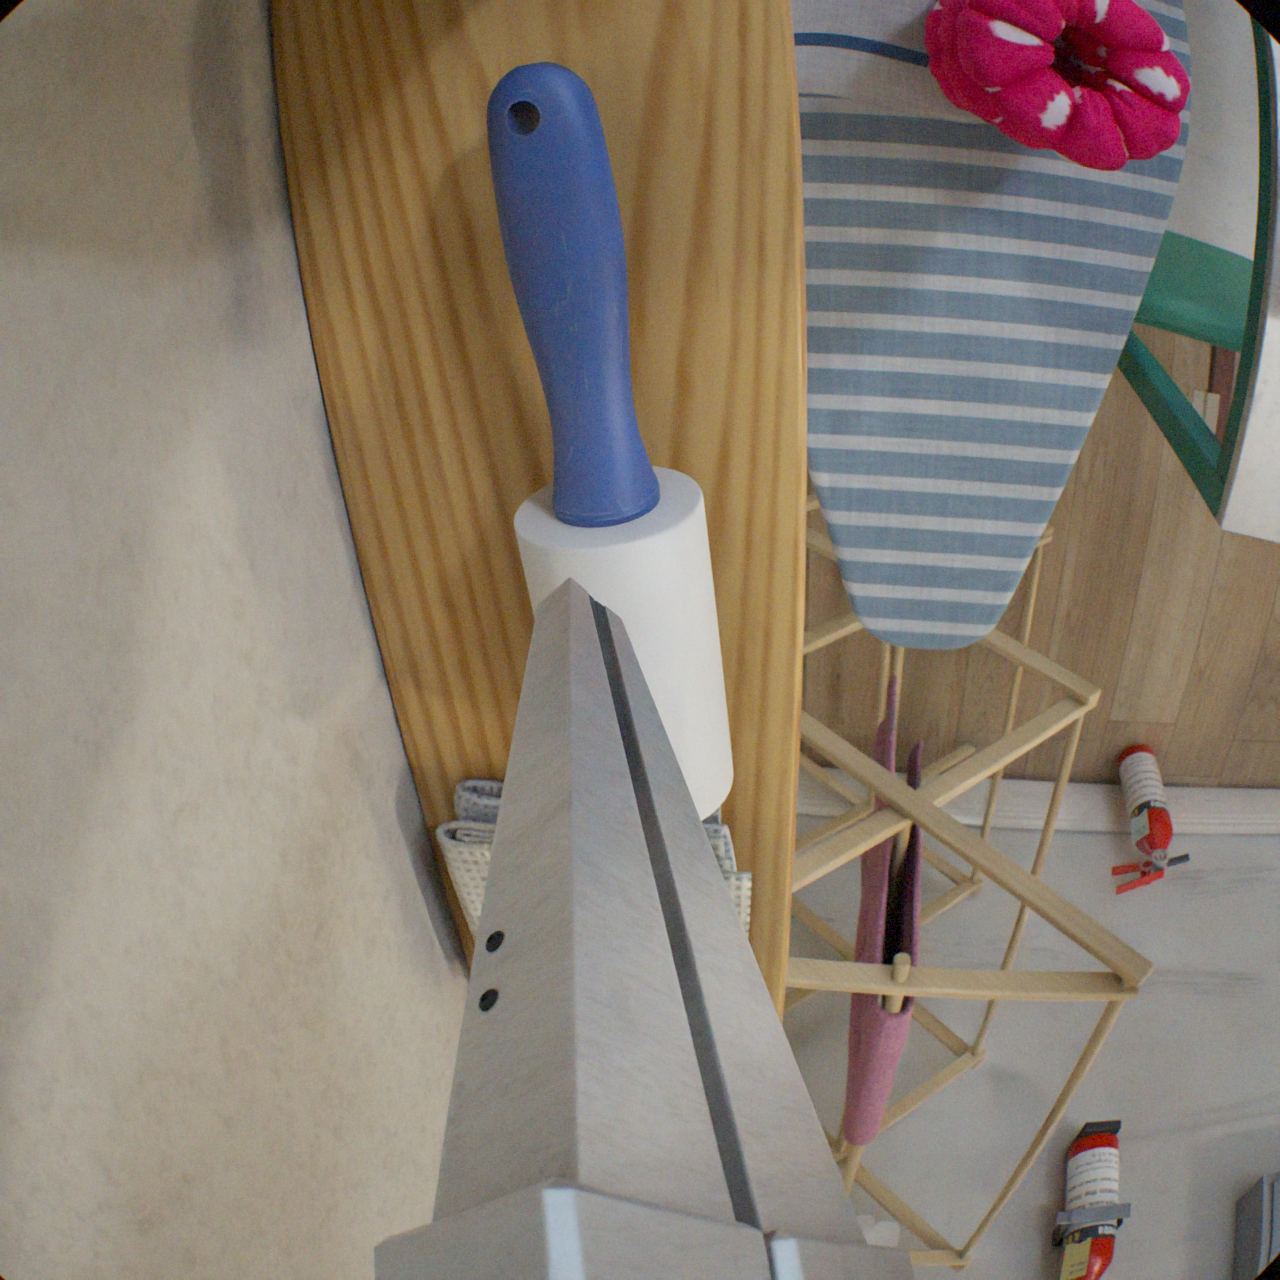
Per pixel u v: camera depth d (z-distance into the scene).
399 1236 0.068
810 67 0.538
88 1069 0.197
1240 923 1.500
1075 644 1.691
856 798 1.787
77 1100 0.191
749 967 0.112
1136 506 1.515
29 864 0.185
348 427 0.305
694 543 0.262
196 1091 0.244
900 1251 0.085
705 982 0.102
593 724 0.126
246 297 0.255
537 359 0.246
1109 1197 1.043
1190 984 1.418
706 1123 0.083
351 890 0.343
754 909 0.388
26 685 0.185
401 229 0.264
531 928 0.095
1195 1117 1.191
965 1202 1.178
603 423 0.248
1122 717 1.751
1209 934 1.498
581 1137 0.070
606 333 0.235
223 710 0.263
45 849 0.191
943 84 0.471
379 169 0.254
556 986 0.085
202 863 0.254
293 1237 0.288
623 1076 0.079
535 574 0.266
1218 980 1.408
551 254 0.224
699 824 0.130
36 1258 0.153
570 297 0.229
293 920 0.303
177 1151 0.230
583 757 0.117
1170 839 1.588
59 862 0.196
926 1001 1.499
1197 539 1.514
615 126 0.235
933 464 0.676
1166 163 0.504
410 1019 0.396
